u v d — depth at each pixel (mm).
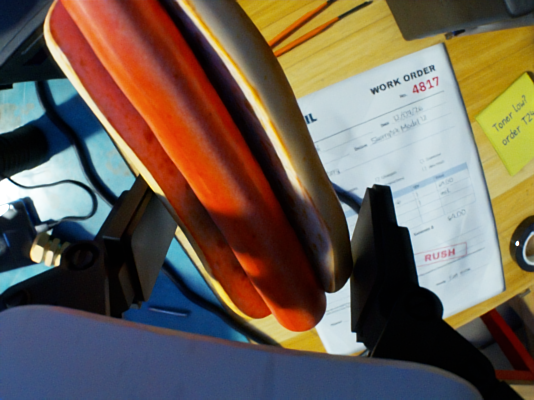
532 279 378
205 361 61
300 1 313
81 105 351
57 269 97
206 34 83
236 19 83
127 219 102
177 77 85
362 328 108
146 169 104
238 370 60
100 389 55
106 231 99
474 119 331
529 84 308
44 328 63
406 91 329
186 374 59
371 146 348
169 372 59
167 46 82
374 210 112
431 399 56
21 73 234
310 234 119
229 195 101
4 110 357
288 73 333
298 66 331
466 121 332
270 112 94
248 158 103
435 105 331
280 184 117
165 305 413
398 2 273
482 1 158
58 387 54
